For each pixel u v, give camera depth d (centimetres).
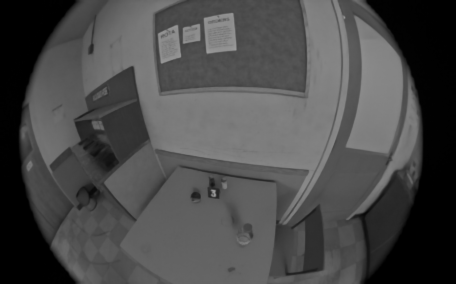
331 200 76.6
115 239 81.9
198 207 64.5
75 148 91.4
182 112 75.4
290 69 45.0
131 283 39.7
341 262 38.8
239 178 82.8
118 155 67.6
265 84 52.5
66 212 67.5
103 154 77.7
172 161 102.0
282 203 91.2
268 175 79.9
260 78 51.8
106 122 56.1
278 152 70.2
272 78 50.0
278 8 29.6
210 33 45.5
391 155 31.9
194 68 57.5
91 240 62.2
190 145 87.3
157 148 101.3
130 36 53.3
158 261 34.7
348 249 47.2
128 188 76.3
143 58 61.8
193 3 36.3
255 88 54.2
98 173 57.1
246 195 70.2
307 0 20.6
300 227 100.2
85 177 121.0
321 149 59.9
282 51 41.8
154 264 32.7
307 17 27.8
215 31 44.5
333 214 84.5
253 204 64.2
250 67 50.4
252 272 31.6
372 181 52.0
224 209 63.0
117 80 73.9
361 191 60.7
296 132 60.7
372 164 46.7
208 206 65.1
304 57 39.6
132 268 57.7
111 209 118.9
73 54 53.6
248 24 39.1
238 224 54.5
